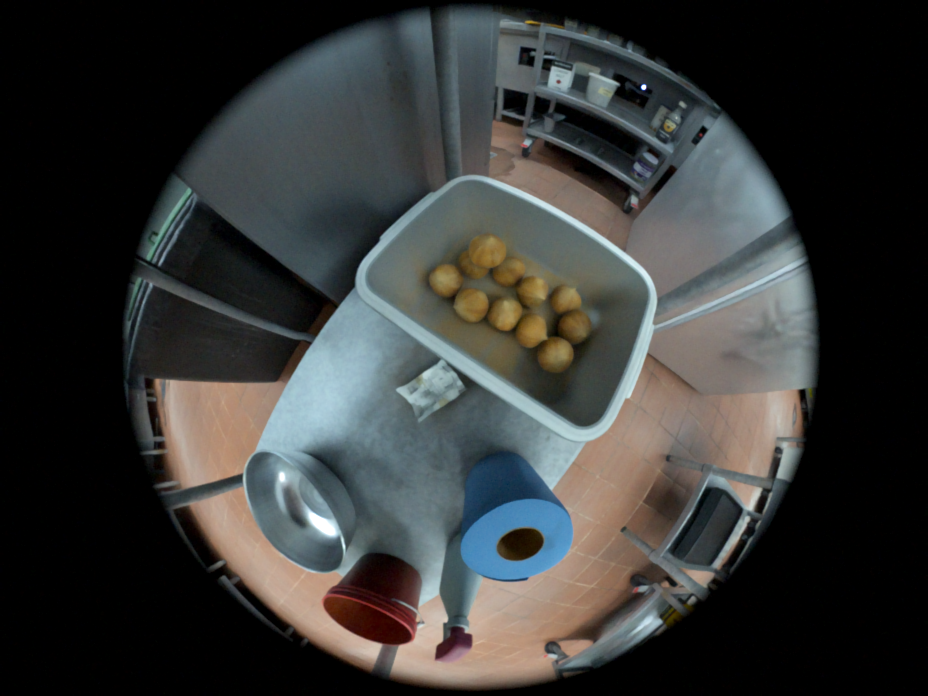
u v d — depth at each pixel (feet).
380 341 1.413
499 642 1.188
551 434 1.284
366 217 1.301
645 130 1.366
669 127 1.022
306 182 0.729
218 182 0.309
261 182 0.508
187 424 1.834
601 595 1.399
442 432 1.291
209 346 0.987
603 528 1.731
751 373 0.958
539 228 1.226
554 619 1.319
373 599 0.582
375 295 0.955
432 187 1.624
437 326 1.413
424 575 1.028
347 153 0.789
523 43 1.135
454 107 0.777
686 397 2.057
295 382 1.345
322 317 2.286
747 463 1.653
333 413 1.304
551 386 1.337
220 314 1.004
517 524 0.615
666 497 1.756
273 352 1.841
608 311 1.339
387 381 1.357
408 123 0.899
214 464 1.736
